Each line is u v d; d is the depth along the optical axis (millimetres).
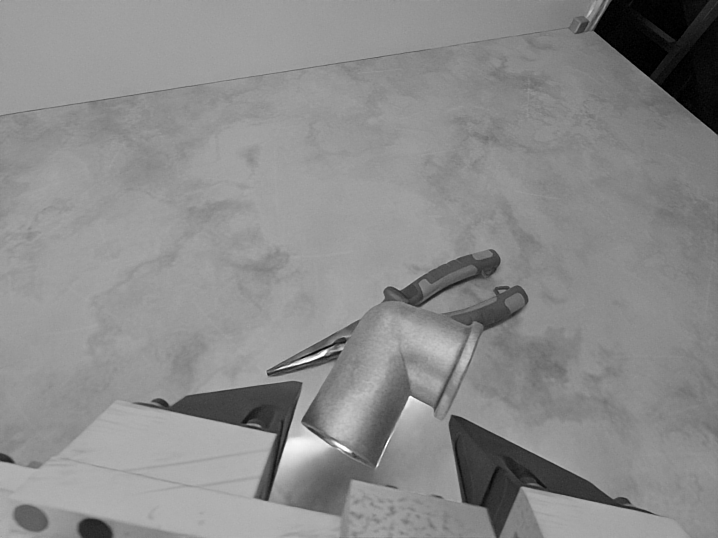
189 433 94
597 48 610
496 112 508
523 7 572
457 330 155
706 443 311
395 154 453
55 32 392
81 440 85
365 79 522
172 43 440
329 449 288
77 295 334
